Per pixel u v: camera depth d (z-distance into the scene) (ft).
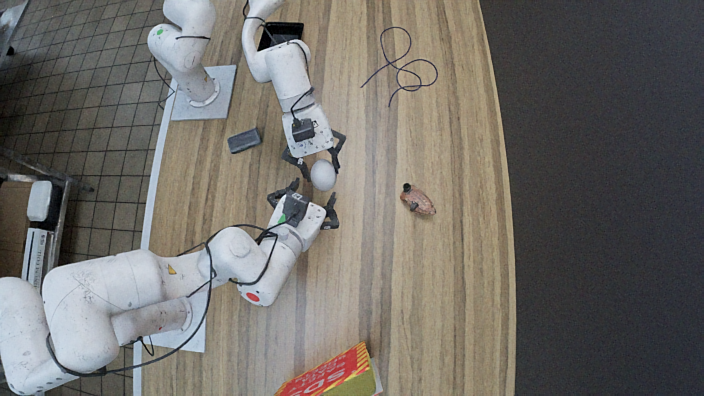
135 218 5.584
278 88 2.251
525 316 2.768
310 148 2.498
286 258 1.983
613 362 1.577
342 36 3.737
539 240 2.634
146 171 5.804
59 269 1.183
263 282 1.809
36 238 4.362
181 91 3.557
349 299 3.026
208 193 3.289
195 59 2.651
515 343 2.887
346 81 3.580
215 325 2.970
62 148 5.980
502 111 3.416
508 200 3.234
